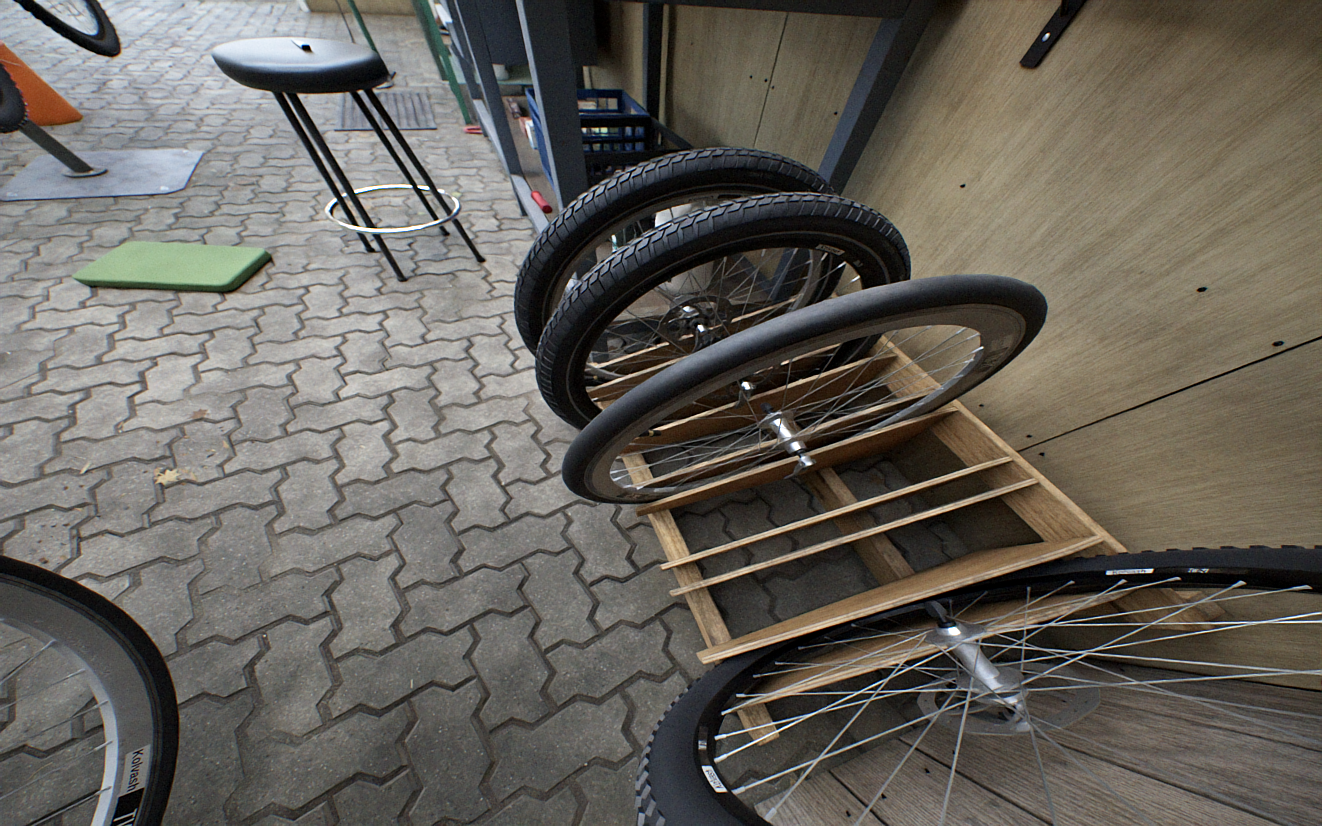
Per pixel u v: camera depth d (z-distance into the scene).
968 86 0.583
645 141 1.234
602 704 0.665
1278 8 0.354
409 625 0.712
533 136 1.569
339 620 0.712
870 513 0.927
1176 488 0.531
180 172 1.643
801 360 0.830
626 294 0.463
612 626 0.739
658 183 0.485
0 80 1.108
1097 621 0.686
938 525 0.915
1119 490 0.590
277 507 0.828
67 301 1.145
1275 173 0.384
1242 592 0.509
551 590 0.766
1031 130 0.536
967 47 0.568
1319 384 0.403
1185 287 0.462
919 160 0.684
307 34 3.183
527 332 0.675
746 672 0.562
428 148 1.996
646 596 0.772
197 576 0.737
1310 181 0.369
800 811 0.554
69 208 1.437
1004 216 0.600
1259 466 0.459
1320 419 0.410
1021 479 0.661
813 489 0.930
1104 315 0.536
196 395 0.982
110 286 1.192
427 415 0.996
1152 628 0.615
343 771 0.590
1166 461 0.531
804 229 0.447
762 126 1.005
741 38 0.962
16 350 1.024
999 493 0.621
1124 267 0.502
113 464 0.858
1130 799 0.415
